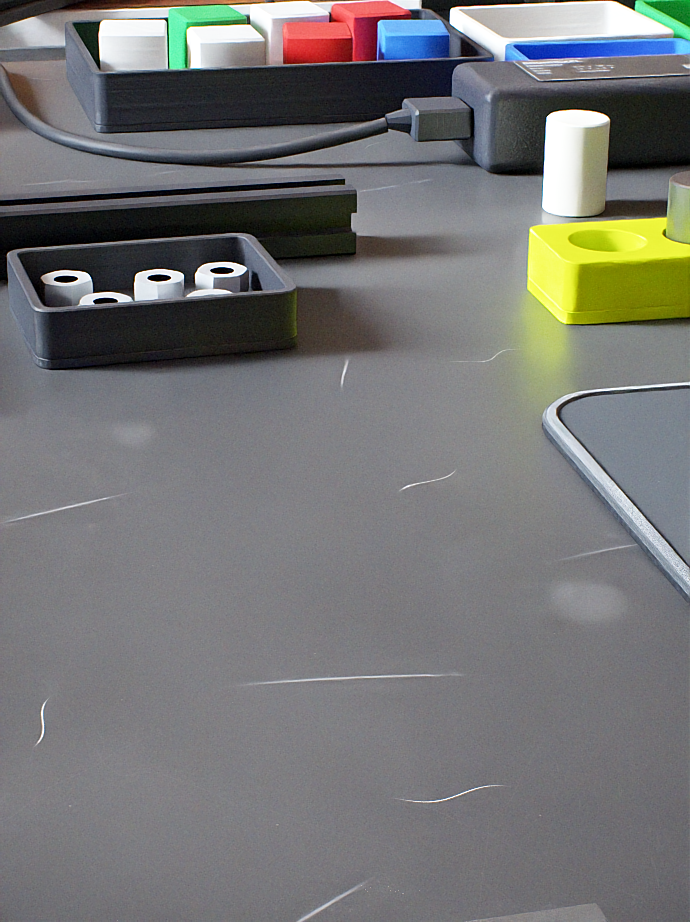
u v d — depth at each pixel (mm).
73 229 619
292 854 349
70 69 839
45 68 872
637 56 764
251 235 608
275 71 781
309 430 516
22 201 625
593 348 572
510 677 404
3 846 350
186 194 638
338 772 372
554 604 433
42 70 868
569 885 341
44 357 551
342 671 406
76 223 619
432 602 433
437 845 351
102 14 1216
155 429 516
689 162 746
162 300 555
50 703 393
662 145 738
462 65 752
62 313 547
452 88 755
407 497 481
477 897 338
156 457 500
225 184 642
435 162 745
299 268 633
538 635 420
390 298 608
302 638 418
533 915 334
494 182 722
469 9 906
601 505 478
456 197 704
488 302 606
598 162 680
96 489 483
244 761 375
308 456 502
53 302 584
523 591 438
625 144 735
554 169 682
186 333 559
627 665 409
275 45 835
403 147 763
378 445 508
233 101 782
